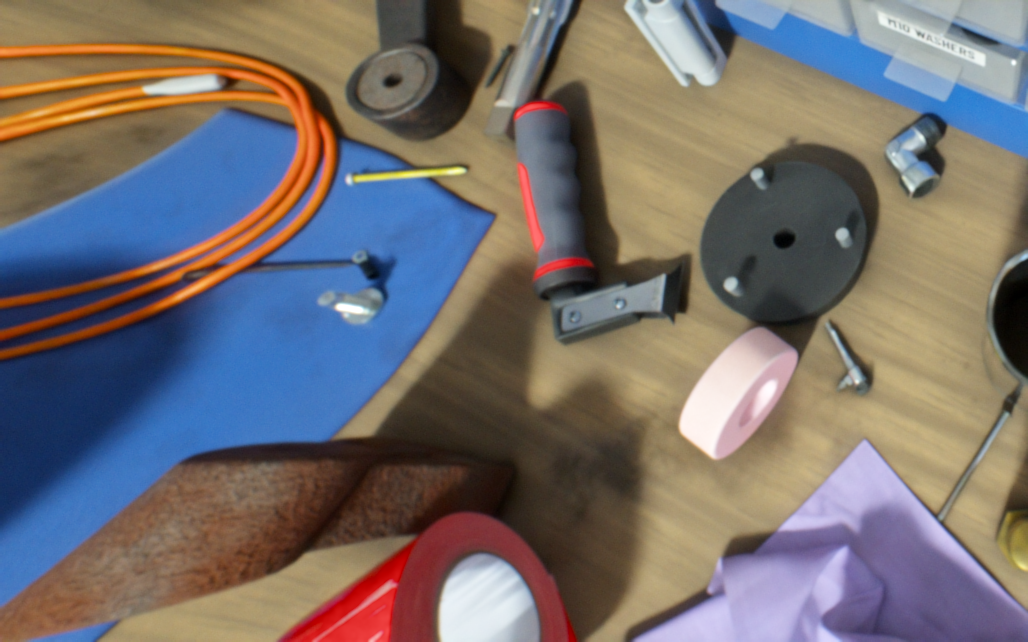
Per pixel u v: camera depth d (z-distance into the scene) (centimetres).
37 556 41.8
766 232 46.6
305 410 43.6
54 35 54.5
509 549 38.3
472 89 53.3
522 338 45.7
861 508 41.8
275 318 46.0
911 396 44.6
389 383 44.4
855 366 44.6
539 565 39.8
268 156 50.6
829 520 41.5
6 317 46.6
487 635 37.1
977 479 42.7
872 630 38.2
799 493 42.2
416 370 44.7
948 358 45.6
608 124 52.3
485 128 50.0
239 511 31.8
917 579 40.3
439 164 50.7
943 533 41.1
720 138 51.9
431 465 37.4
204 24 55.3
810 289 44.9
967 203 50.0
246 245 48.0
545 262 44.4
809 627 38.7
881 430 43.7
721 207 47.1
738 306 44.4
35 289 47.1
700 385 38.2
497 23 55.9
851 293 47.2
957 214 49.7
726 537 41.1
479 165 50.7
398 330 45.5
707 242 46.1
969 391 44.7
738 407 38.3
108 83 53.1
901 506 41.9
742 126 52.4
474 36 55.3
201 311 46.3
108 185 49.7
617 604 39.6
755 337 40.6
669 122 52.4
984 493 42.3
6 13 55.1
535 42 52.7
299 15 55.9
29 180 50.1
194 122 51.9
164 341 45.7
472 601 37.2
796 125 52.5
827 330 46.2
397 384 44.4
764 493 42.2
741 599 37.9
